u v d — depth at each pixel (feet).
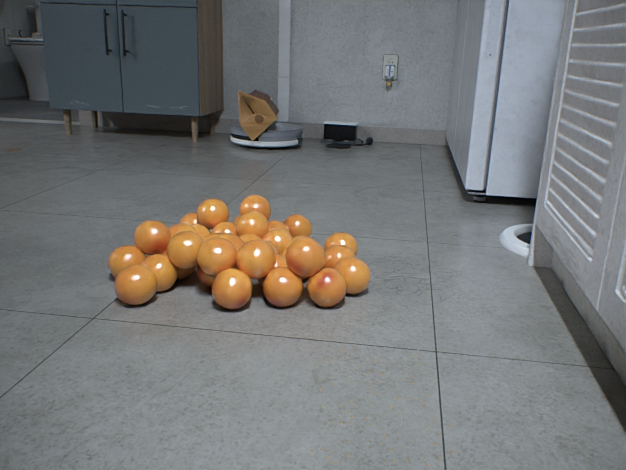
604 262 2.980
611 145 3.027
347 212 5.991
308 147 9.665
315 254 3.681
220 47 10.228
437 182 7.482
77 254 4.570
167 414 2.665
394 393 2.891
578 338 3.519
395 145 10.177
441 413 2.746
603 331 3.391
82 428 2.549
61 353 3.142
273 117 9.008
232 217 5.677
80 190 6.460
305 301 3.886
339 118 10.491
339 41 10.111
